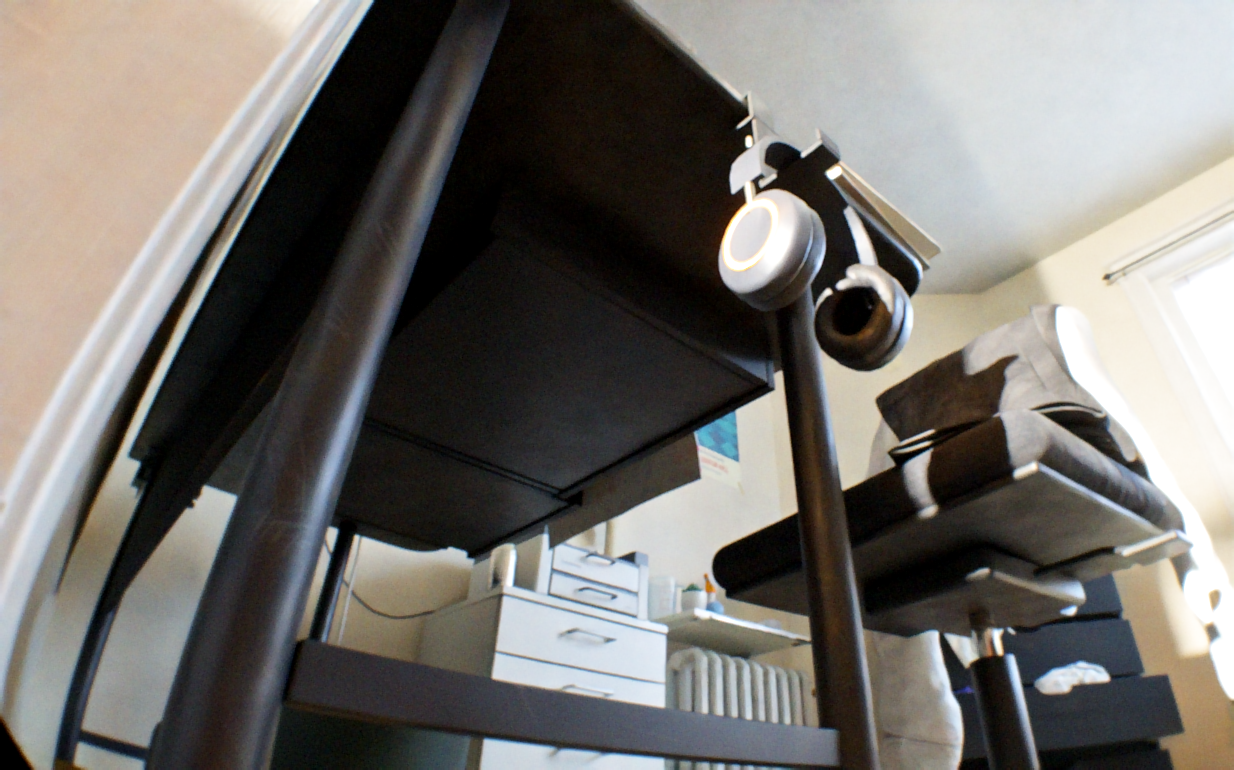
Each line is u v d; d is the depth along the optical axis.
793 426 0.607
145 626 1.300
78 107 0.196
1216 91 2.835
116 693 1.198
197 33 0.242
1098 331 3.289
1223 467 2.595
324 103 0.654
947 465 0.616
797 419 0.606
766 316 0.919
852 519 0.682
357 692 0.256
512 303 0.797
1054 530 0.667
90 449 0.236
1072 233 3.541
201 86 0.234
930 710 0.922
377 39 0.603
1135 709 1.952
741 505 2.924
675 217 0.778
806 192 0.603
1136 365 3.075
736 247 0.466
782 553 0.742
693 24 2.654
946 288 3.884
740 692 2.079
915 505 0.639
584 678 1.552
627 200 0.758
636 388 0.940
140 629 1.291
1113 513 0.641
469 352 0.872
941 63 2.781
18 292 0.163
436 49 0.481
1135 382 3.044
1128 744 2.038
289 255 0.821
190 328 0.936
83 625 1.213
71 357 0.168
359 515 1.287
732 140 0.696
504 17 0.561
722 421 3.104
